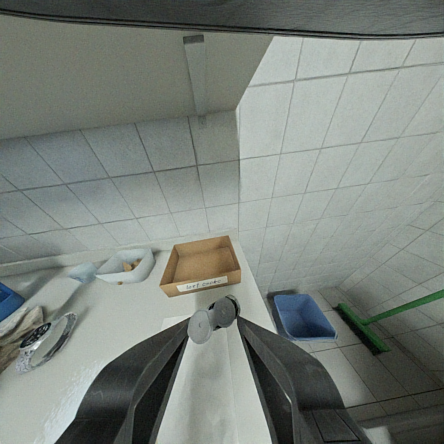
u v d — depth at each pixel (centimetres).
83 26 8.9
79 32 9.2
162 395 5.8
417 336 64.8
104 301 31.8
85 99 16.9
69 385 19.3
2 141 26.4
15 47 9.6
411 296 64.9
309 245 63.3
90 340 24.4
